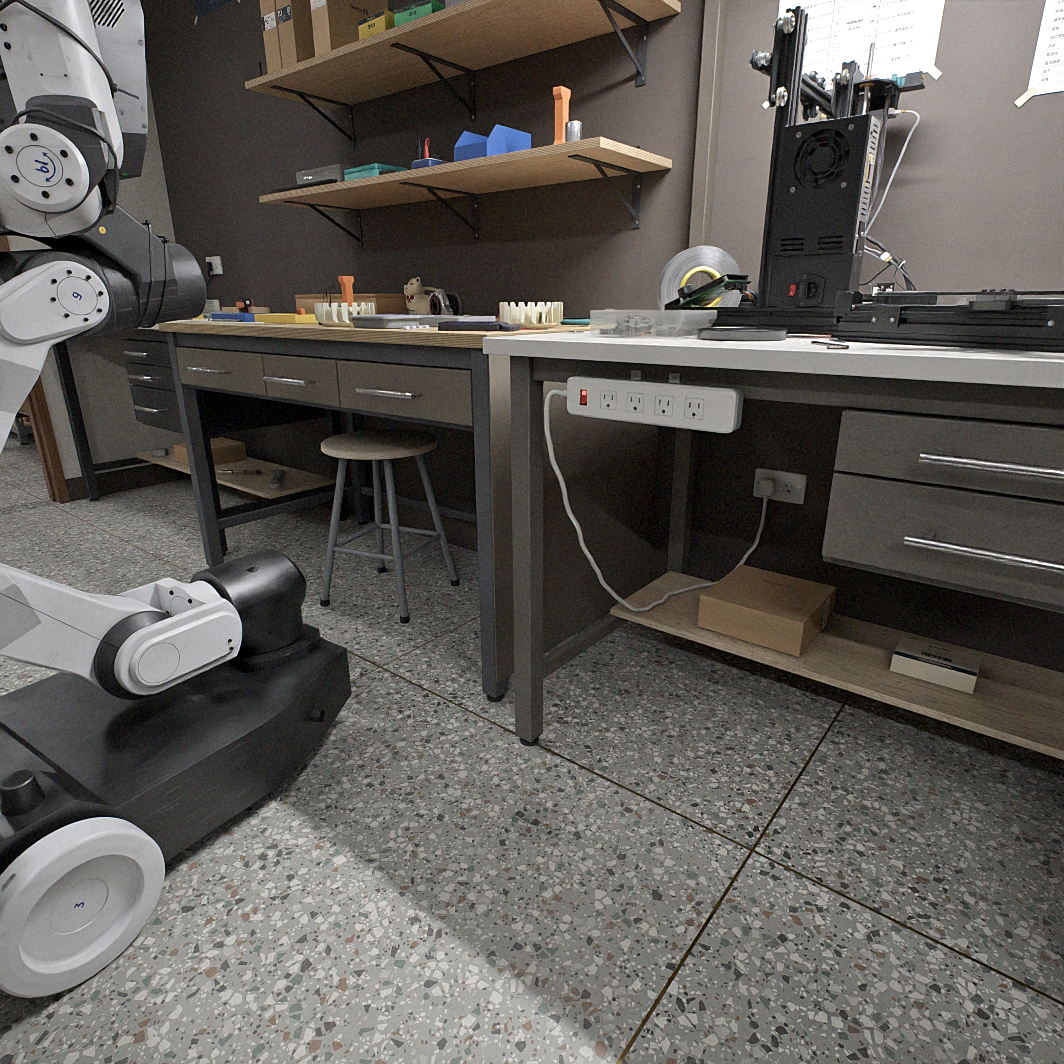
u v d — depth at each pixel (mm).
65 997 832
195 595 1153
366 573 2124
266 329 1584
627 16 1461
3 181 646
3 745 999
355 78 1872
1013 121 1163
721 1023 800
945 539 752
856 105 1195
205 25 2483
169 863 1030
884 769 1230
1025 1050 770
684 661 1600
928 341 834
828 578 1569
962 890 978
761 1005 820
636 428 1640
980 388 704
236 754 1052
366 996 832
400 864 1027
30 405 2757
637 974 858
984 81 1173
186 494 3000
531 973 860
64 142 659
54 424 2795
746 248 1493
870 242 1342
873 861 1029
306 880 999
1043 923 926
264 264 2638
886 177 1298
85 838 818
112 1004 824
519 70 1729
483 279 1978
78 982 839
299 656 1278
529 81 1719
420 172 1632
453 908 952
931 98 1225
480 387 1225
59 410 2799
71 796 866
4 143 640
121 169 905
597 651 1647
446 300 1819
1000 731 1060
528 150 1431
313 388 1548
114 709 1124
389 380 1376
